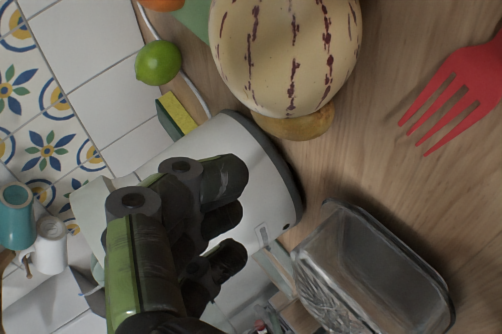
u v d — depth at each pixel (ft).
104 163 2.285
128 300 0.210
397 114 0.653
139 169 1.209
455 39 0.449
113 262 0.239
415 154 0.667
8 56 1.423
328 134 0.907
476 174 0.548
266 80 0.520
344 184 0.976
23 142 1.777
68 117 1.884
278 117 0.620
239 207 0.497
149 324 0.197
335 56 0.499
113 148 2.262
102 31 1.689
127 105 2.114
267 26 0.464
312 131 0.766
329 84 0.538
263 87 0.533
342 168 0.940
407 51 0.545
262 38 0.475
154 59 1.386
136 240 0.253
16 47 1.424
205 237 0.478
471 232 0.626
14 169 1.837
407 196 0.760
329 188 1.065
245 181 0.375
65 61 1.661
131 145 2.347
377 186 0.844
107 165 2.321
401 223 0.835
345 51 0.505
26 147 1.810
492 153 0.495
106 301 0.291
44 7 1.399
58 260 2.080
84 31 1.623
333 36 0.477
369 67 0.647
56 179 2.099
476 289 0.687
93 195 1.072
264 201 1.149
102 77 1.873
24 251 1.989
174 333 0.182
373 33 0.587
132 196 0.295
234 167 0.368
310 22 0.456
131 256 0.240
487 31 0.393
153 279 0.226
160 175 0.331
